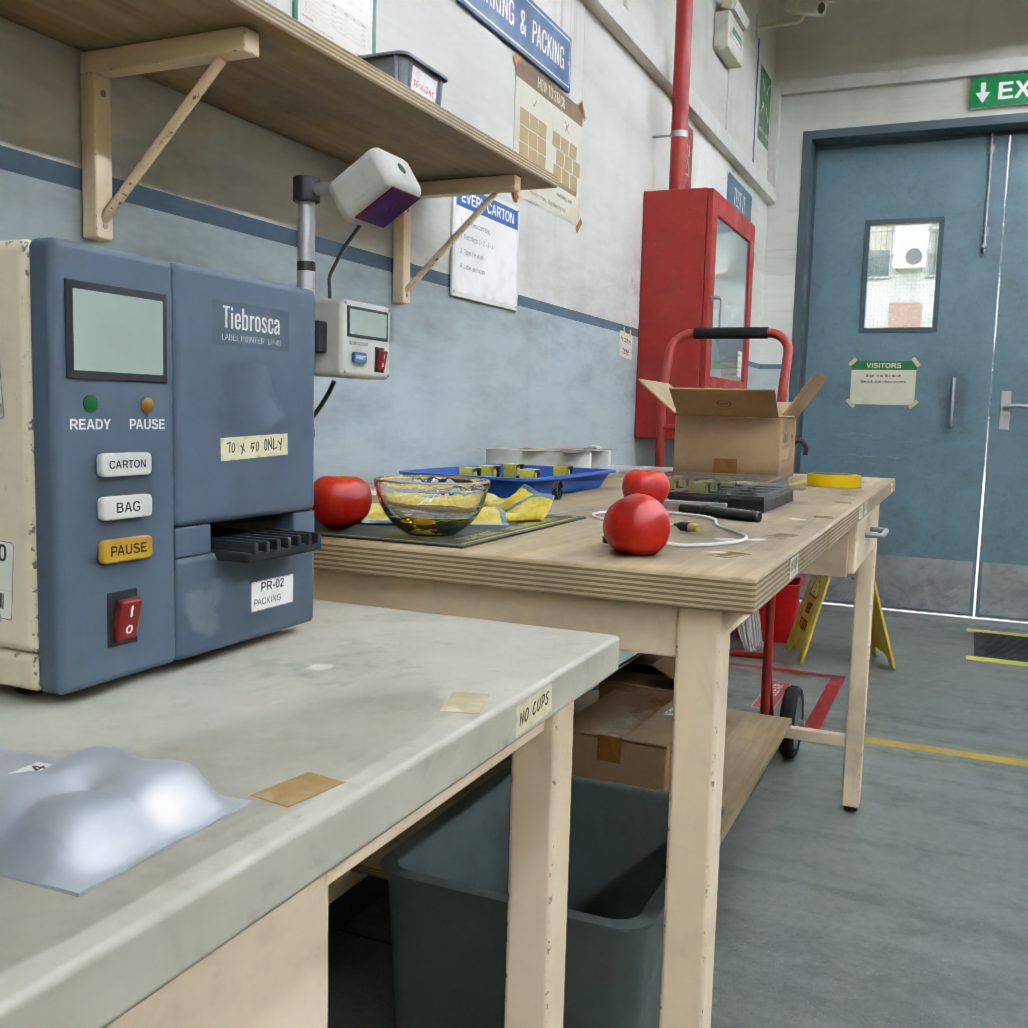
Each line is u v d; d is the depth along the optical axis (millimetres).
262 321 727
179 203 1330
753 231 3603
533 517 1181
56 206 1155
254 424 727
